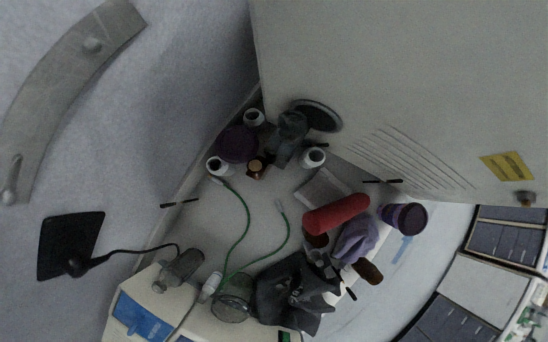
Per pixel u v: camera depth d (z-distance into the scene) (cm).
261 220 35.3
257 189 36.9
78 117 8.2
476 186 13.4
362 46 9.0
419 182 23.0
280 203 36.2
